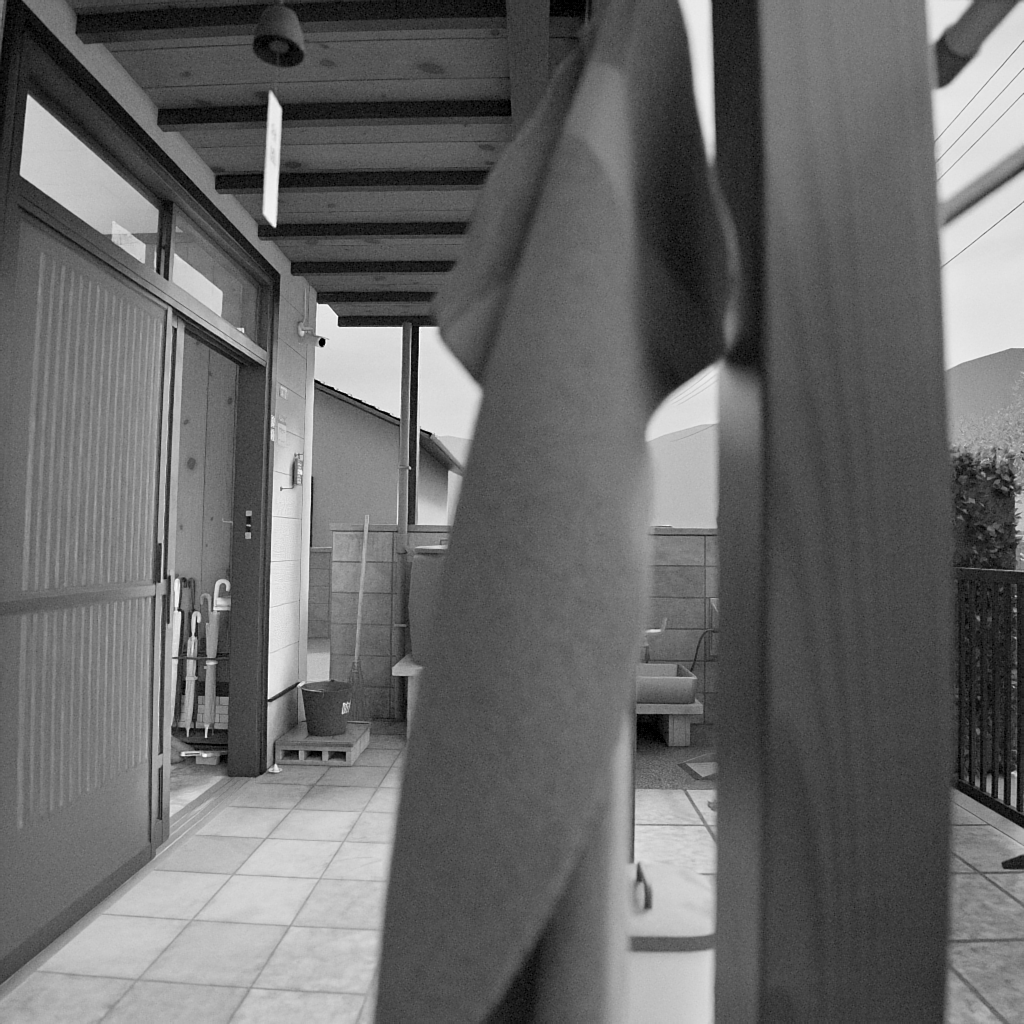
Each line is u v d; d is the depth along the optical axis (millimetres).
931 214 362
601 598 332
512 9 1660
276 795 3084
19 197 1712
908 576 352
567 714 318
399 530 4468
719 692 437
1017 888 2236
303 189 2798
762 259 365
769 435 359
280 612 3625
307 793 3121
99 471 2164
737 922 386
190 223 2691
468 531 344
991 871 2365
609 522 343
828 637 352
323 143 2569
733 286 357
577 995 330
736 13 403
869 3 369
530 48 1799
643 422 421
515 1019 421
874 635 351
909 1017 341
